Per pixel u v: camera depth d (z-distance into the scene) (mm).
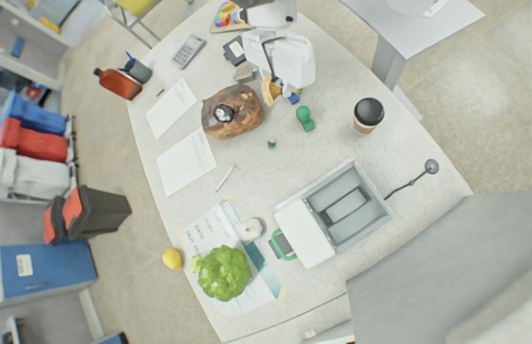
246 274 442
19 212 1539
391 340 172
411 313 192
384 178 452
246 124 545
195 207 604
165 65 794
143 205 1636
